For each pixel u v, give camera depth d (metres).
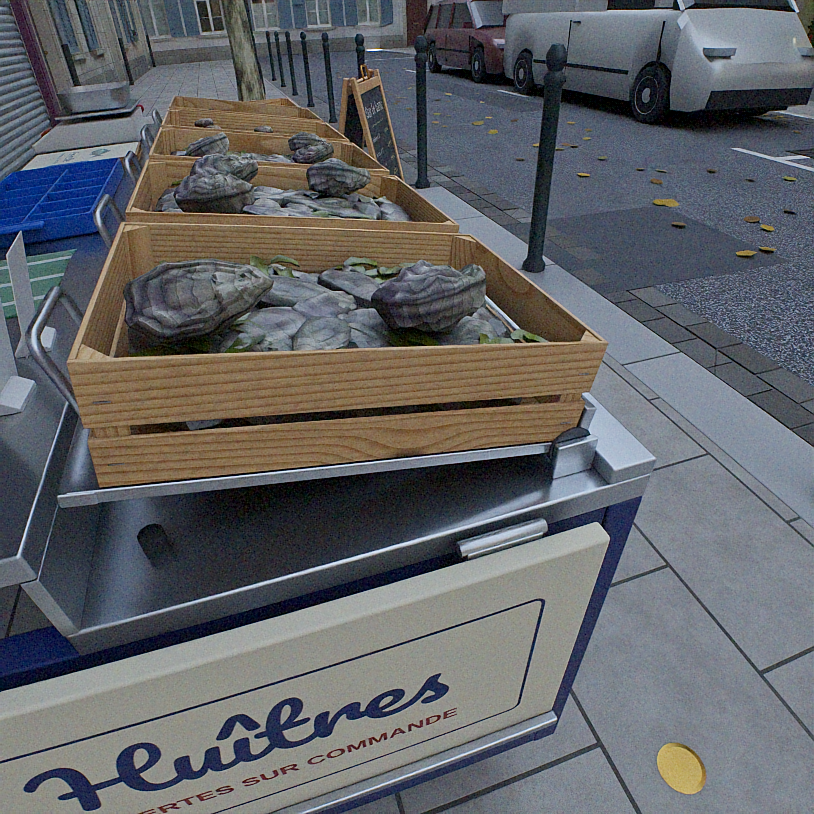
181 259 0.537
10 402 0.436
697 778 0.929
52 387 0.467
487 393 0.408
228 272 0.354
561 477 0.482
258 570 0.412
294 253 0.570
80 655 0.390
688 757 0.958
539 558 0.430
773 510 1.430
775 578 1.259
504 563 0.427
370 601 0.403
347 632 0.401
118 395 0.315
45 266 0.707
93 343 0.345
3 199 0.978
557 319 0.473
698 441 1.668
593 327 2.277
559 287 2.606
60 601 0.355
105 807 0.455
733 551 1.329
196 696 0.391
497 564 0.426
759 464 1.575
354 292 0.492
